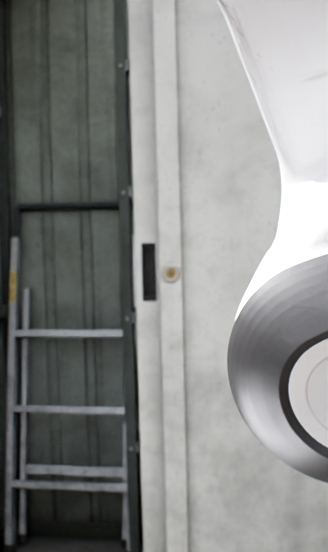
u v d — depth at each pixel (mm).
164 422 1951
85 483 3384
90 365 3573
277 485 1921
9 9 3520
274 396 363
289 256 369
